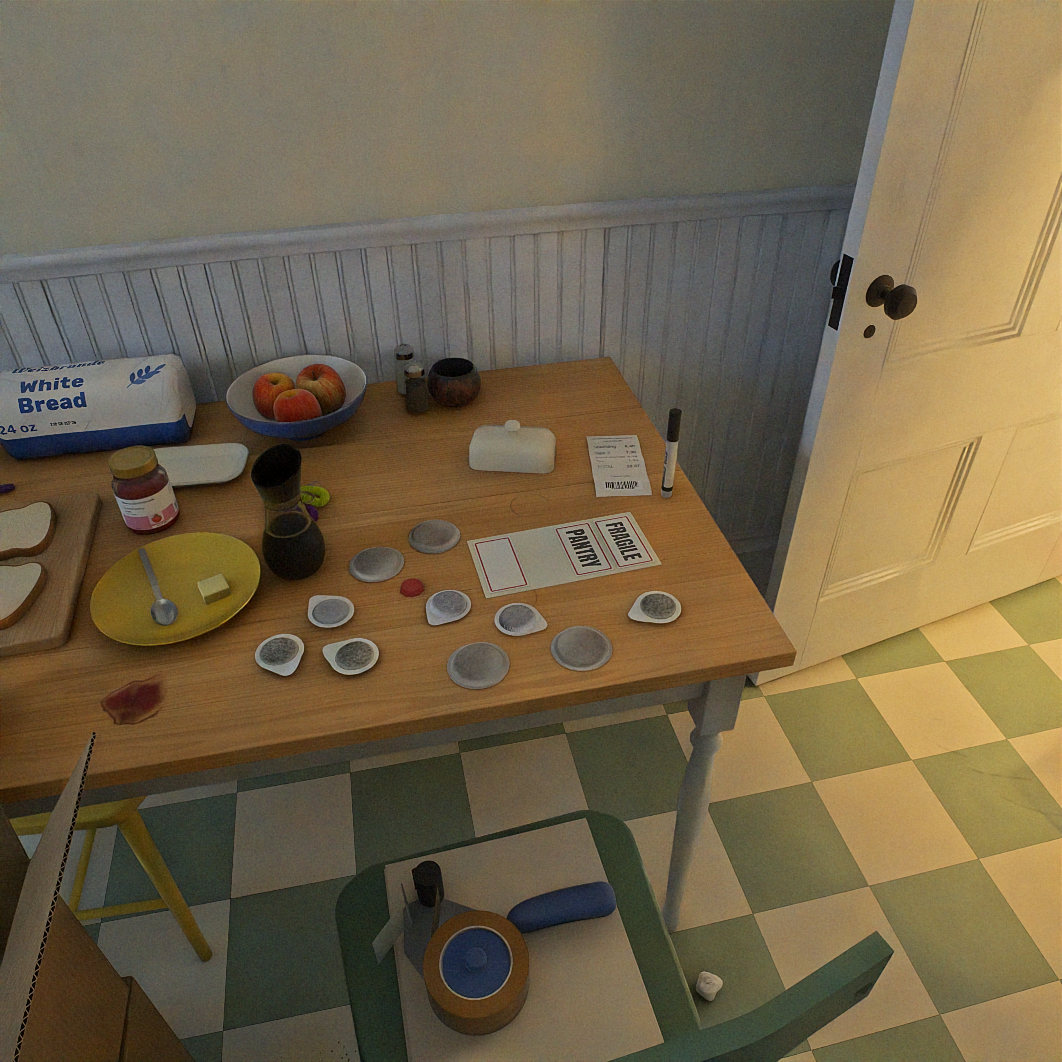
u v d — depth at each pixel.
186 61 1.129
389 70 1.191
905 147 1.164
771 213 1.441
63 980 0.822
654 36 1.236
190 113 1.169
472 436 1.250
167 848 1.571
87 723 0.877
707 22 1.239
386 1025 0.914
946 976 1.367
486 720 0.904
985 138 1.225
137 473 1.074
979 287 1.406
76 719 0.881
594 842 1.065
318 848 1.570
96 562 1.085
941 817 1.602
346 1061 1.281
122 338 1.339
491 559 1.078
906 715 1.798
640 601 1.006
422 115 1.237
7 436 1.232
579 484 1.209
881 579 1.804
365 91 1.201
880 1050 1.281
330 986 1.371
